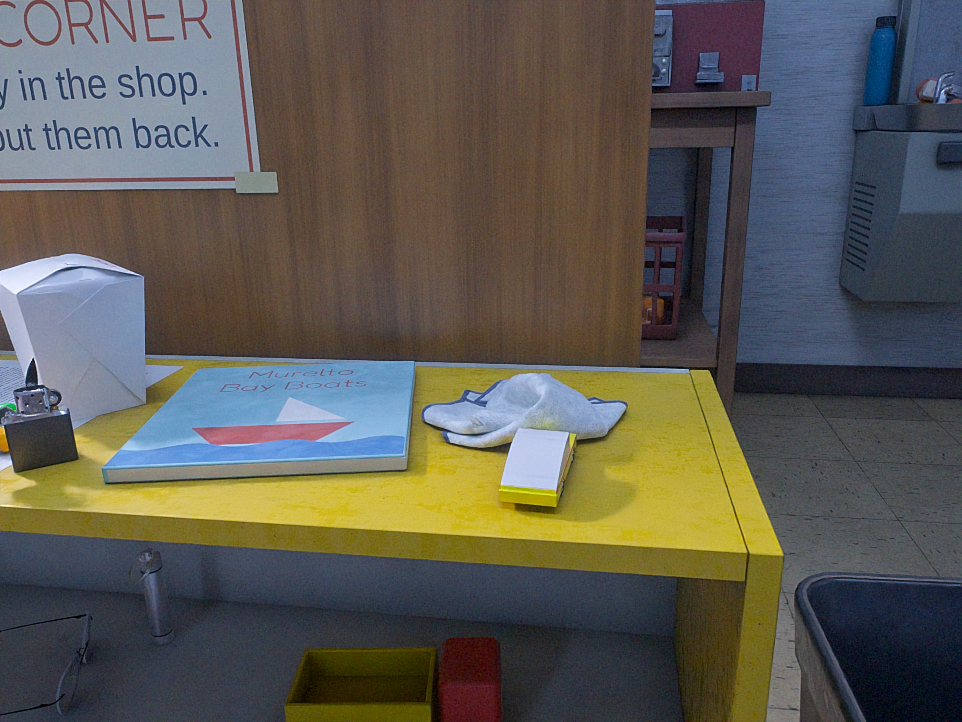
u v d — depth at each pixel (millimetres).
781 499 1756
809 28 2105
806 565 1497
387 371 642
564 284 664
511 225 656
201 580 807
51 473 492
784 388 2417
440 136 642
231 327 727
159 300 730
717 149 2237
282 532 426
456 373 670
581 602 743
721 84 1650
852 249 2171
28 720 651
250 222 692
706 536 401
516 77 619
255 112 661
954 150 1760
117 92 674
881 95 2052
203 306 725
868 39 2091
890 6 2060
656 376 651
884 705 728
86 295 554
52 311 538
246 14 637
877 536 1594
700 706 541
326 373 640
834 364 2373
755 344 2393
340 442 500
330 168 665
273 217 687
